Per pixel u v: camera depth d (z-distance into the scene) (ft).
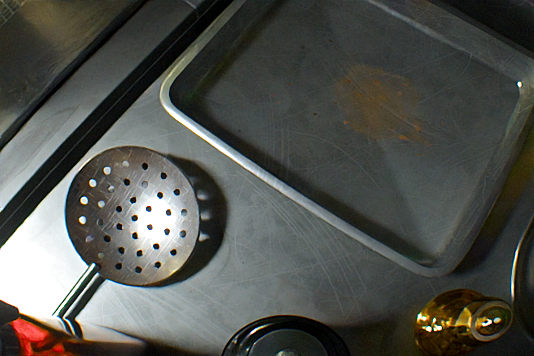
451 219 1.344
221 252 1.326
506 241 1.286
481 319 0.912
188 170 1.469
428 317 1.159
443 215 1.354
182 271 1.293
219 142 1.398
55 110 1.586
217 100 1.594
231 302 1.240
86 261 1.263
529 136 1.471
